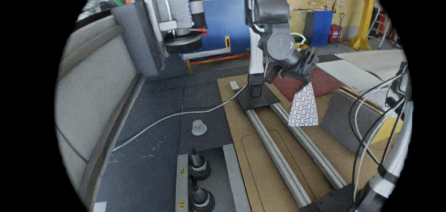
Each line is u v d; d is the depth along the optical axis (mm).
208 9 2698
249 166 551
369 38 4241
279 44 307
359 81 917
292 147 599
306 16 3618
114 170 577
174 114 831
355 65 1114
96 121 306
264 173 526
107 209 453
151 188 518
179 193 479
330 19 3410
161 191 509
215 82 1071
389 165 255
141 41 494
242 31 3008
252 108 744
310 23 3543
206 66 3370
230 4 2724
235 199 478
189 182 532
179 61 1146
